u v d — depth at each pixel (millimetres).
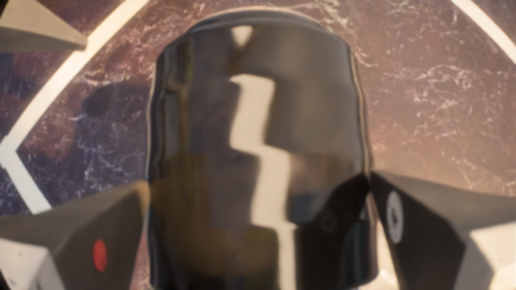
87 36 387
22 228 65
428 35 374
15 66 385
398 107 357
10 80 381
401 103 358
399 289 90
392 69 366
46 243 61
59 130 363
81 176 351
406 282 85
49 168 354
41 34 118
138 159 353
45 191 348
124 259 92
